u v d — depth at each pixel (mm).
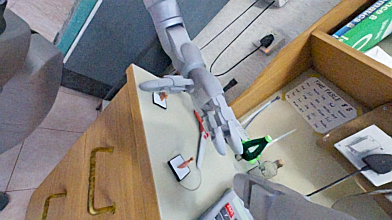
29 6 1228
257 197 98
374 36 444
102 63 958
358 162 354
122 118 298
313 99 568
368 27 393
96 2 728
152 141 217
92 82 1034
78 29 779
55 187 414
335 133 417
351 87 465
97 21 784
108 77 1046
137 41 936
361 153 354
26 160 648
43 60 240
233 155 425
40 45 242
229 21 991
